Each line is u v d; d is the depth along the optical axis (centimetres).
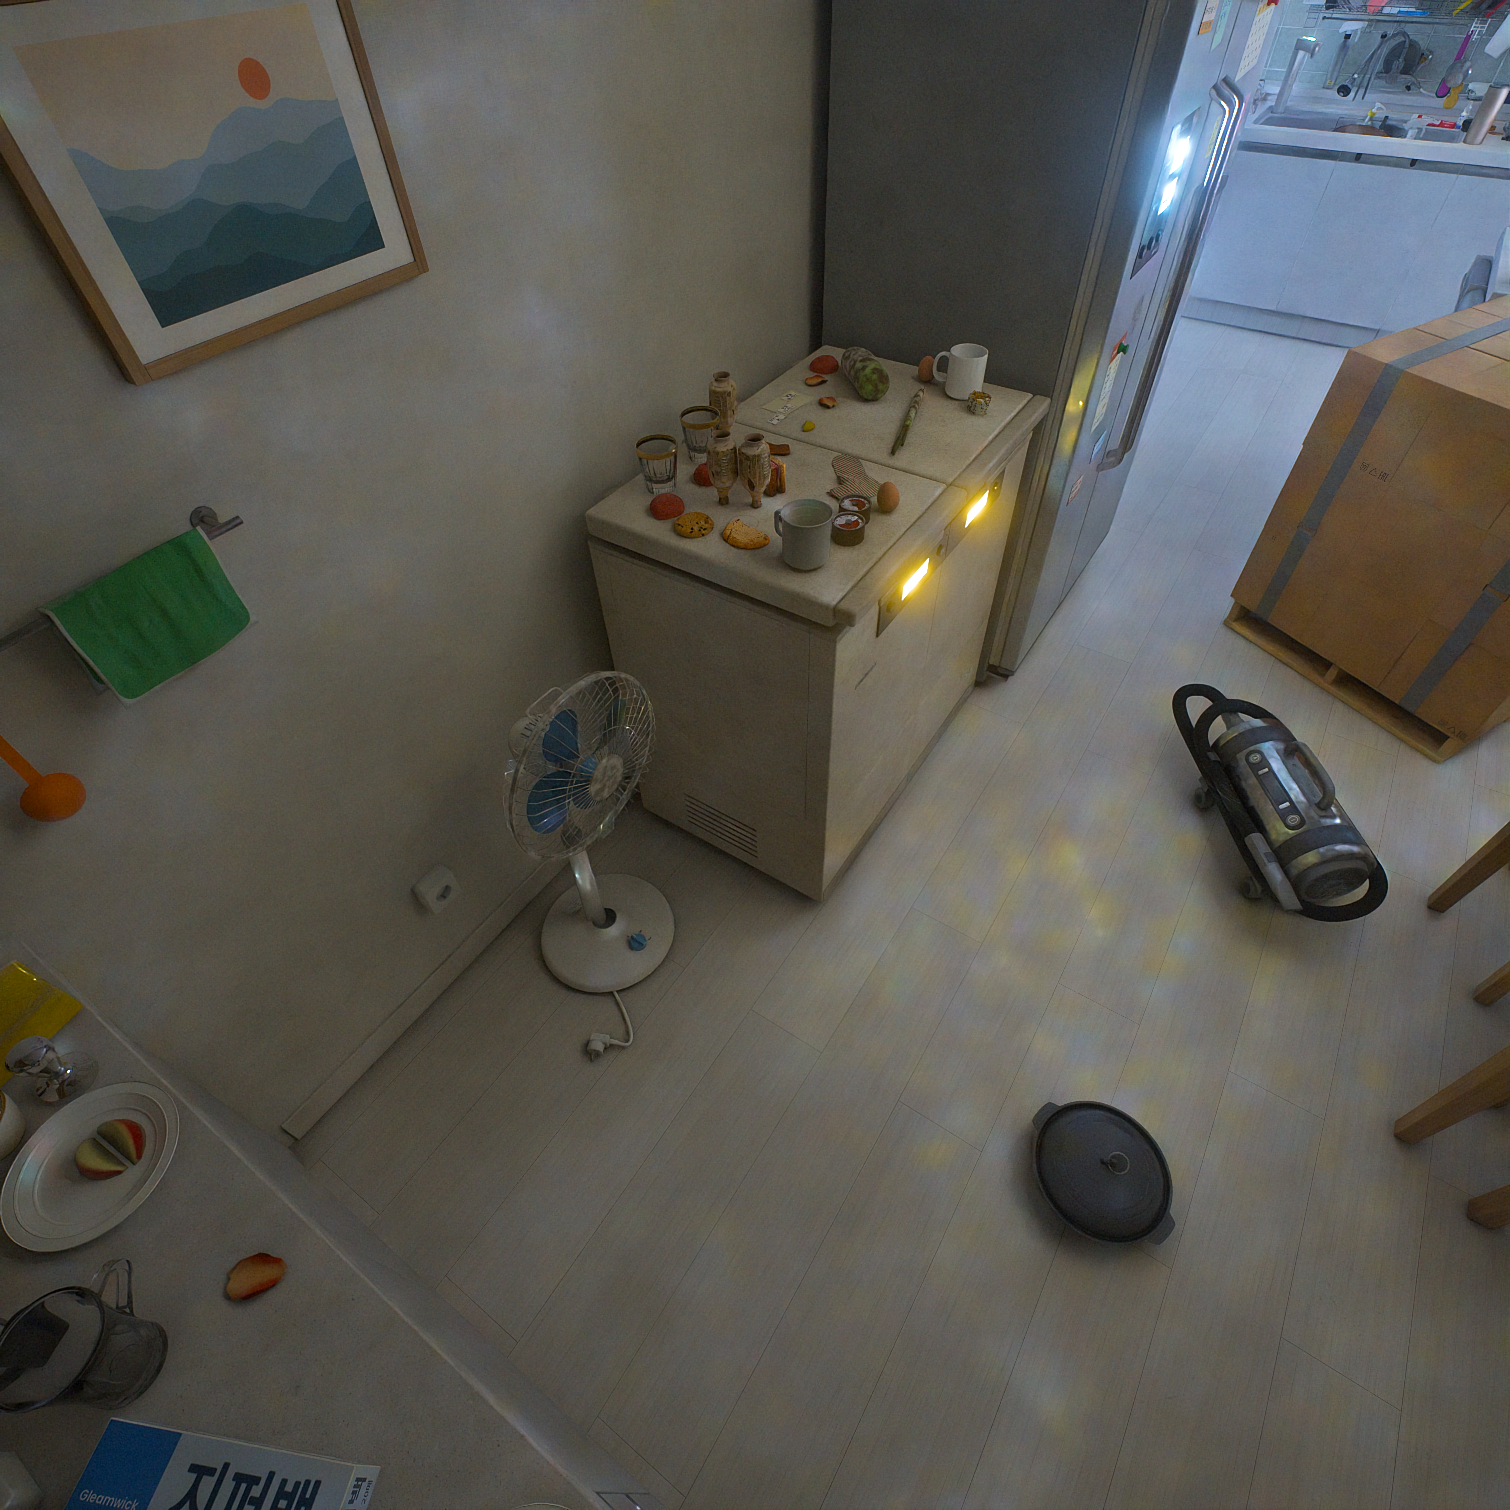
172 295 95.2
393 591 139.2
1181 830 221.5
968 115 164.3
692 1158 169.1
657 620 167.1
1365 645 238.0
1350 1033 183.3
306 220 103.8
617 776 153.4
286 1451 68.8
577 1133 172.9
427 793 165.3
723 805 200.6
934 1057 181.9
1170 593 290.0
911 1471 136.0
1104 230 164.4
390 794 157.0
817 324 217.9
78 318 90.4
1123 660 267.2
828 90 183.1
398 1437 73.5
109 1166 87.5
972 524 181.6
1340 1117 171.5
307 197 102.9
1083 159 158.5
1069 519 224.0
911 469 166.3
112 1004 126.2
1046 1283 153.1
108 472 98.4
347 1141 172.9
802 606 141.4
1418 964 194.0
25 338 87.4
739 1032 186.8
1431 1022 184.6
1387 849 215.8
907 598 163.9
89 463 96.5
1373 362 208.9
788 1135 171.7
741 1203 163.3
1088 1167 156.5
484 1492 70.9
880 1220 160.7
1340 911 186.1
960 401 185.5
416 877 172.5
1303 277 408.0
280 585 122.1
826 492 160.9
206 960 137.3
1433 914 202.7
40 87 79.7
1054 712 252.2
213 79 90.5
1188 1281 152.8
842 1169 167.0
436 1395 75.4
